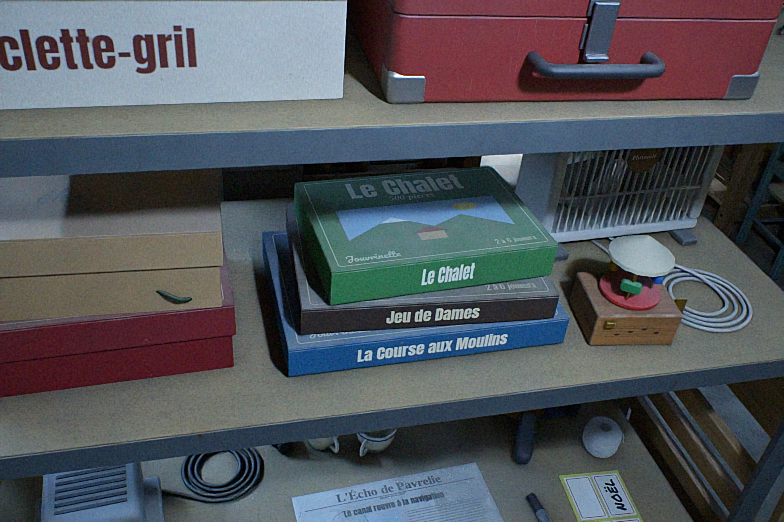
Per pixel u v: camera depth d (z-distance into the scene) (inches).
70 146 22.36
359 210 35.40
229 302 31.67
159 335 31.49
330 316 32.78
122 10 22.44
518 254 34.06
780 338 38.68
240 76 24.54
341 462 53.63
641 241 35.45
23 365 30.70
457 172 39.16
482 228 34.99
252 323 36.36
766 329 39.19
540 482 53.60
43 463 29.58
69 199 29.90
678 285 41.75
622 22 25.73
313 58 24.82
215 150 23.55
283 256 37.97
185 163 23.56
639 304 36.33
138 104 24.22
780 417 46.63
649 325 36.51
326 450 54.39
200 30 23.36
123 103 24.08
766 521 87.97
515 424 57.88
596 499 52.68
